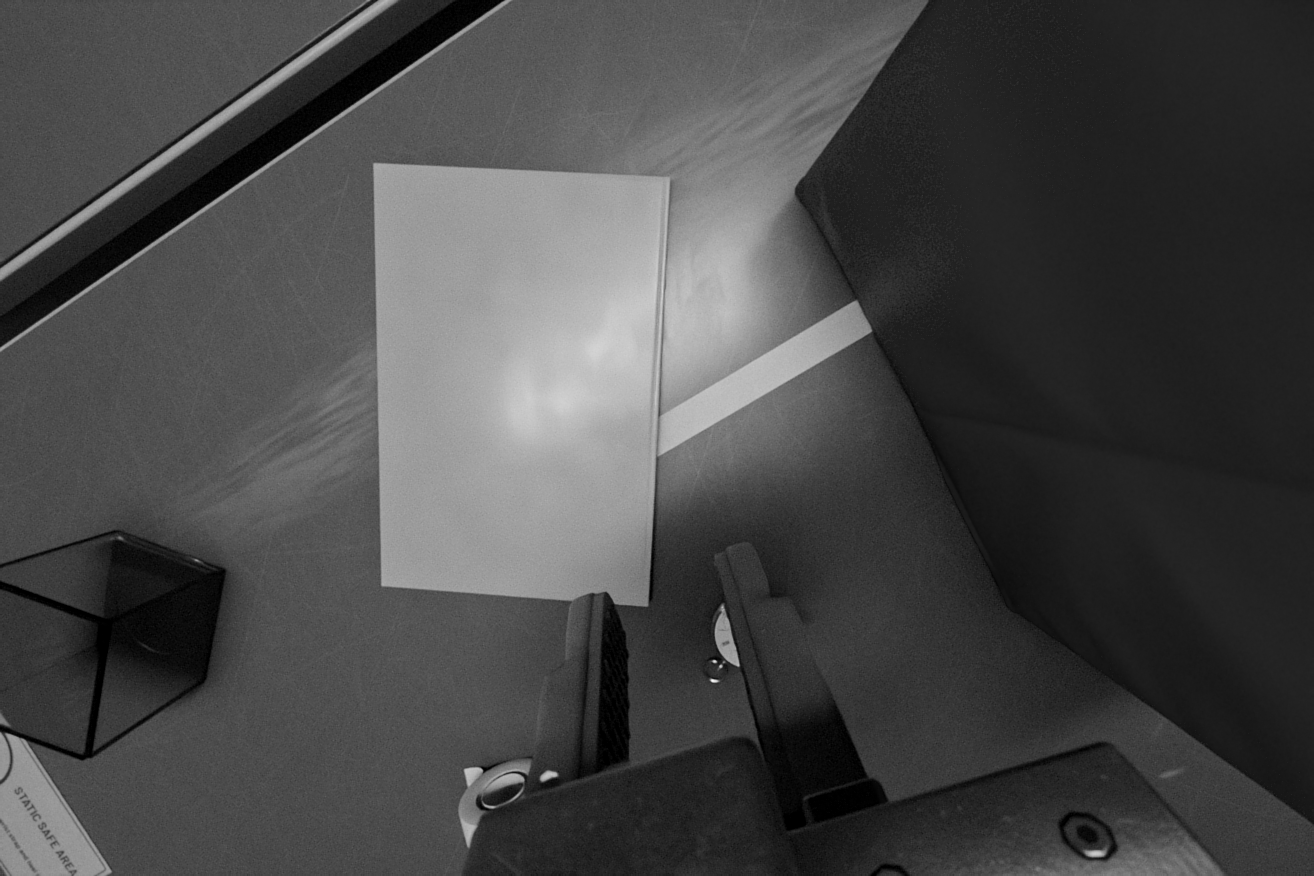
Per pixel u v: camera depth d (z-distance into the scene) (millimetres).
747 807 50
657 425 333
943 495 341
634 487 339
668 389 340
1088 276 148
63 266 373
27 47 331
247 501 363
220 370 352
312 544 365
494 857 54
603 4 312
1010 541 293
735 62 313
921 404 312
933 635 353
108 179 339
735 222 325
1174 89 102
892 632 354
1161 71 102
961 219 182
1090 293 151
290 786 391
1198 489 154
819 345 332
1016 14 126
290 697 381
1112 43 108
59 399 360
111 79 331
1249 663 167
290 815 394
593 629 138
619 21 313
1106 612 234
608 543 345
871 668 358
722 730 369
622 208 317
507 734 377
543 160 325
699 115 318
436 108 324
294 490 361
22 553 376
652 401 331
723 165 321
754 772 53
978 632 351
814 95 313
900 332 286
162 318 349
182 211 442
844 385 334
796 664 108
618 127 321
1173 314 129
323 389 350
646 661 365
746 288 329
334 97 417
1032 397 203
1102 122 120
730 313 332
